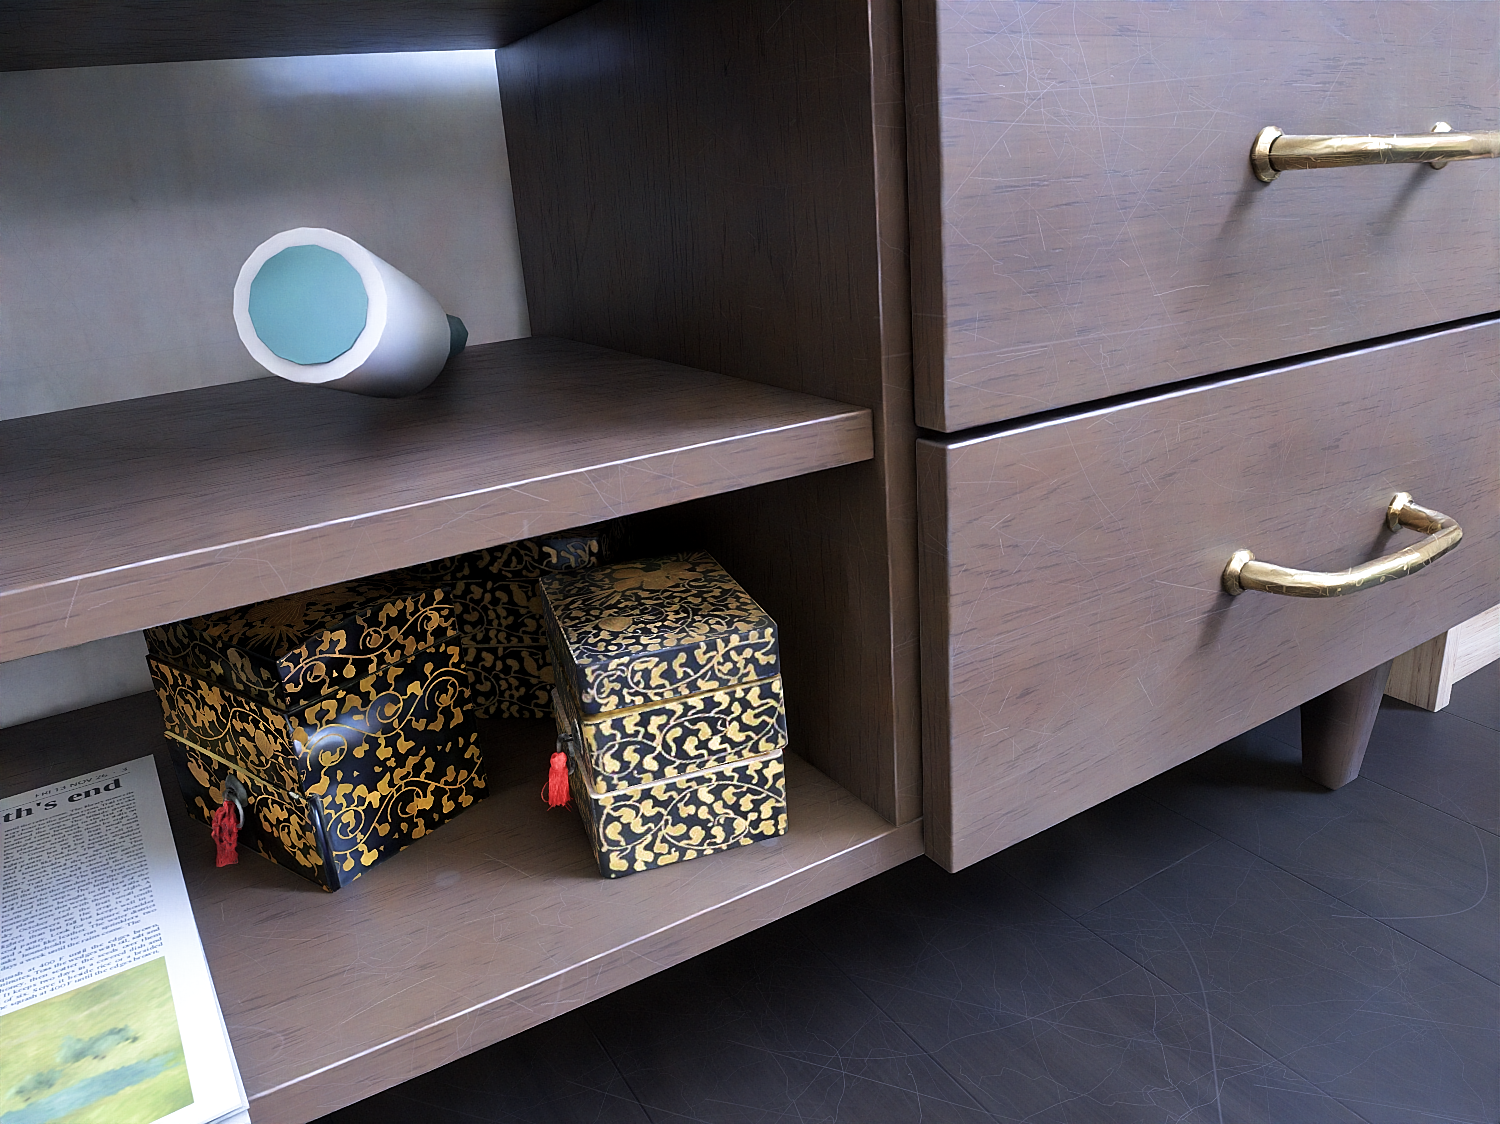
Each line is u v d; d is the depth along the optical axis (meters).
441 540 0.308
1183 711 0.472
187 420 0.460
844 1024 0.526
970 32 0.323
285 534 0.285
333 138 0.606
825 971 0.563
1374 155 0.382
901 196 0.350
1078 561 0.410
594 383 0.464
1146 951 0.557
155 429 0.446
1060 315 0.372
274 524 0.292
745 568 0.487
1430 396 0.514
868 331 0.366
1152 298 0.394
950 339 0.350
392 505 0.301
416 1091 0.503
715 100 0.415
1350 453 0.489
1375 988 0.515
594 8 0.487
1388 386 0.492
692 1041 0.523
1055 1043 0.503
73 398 0.573
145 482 0.353
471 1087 0.503
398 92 0.617
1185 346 0.410
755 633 0.395
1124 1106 0.465
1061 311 0.372
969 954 0.566
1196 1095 0.466
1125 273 0.383
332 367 0.355
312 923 0.394
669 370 0.481
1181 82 0.374
